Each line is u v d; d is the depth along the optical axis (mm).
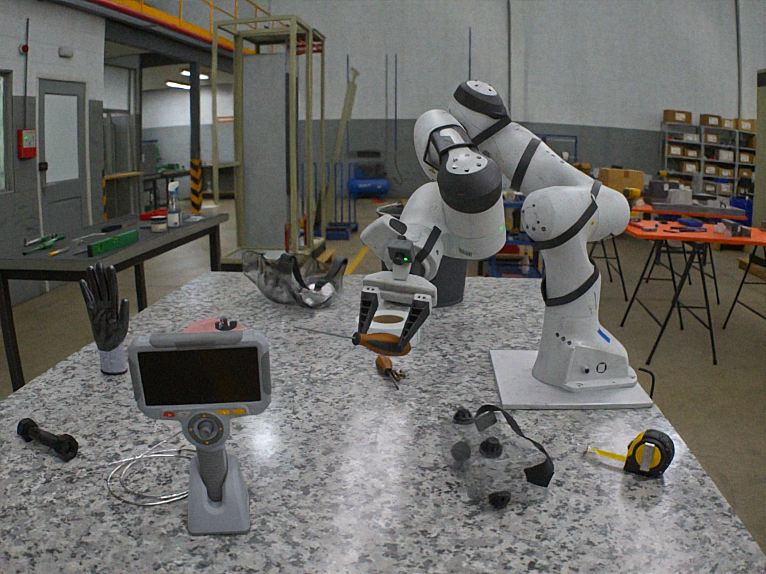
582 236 1064
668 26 12232
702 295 5067
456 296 1772
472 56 12965
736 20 11909
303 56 13336
